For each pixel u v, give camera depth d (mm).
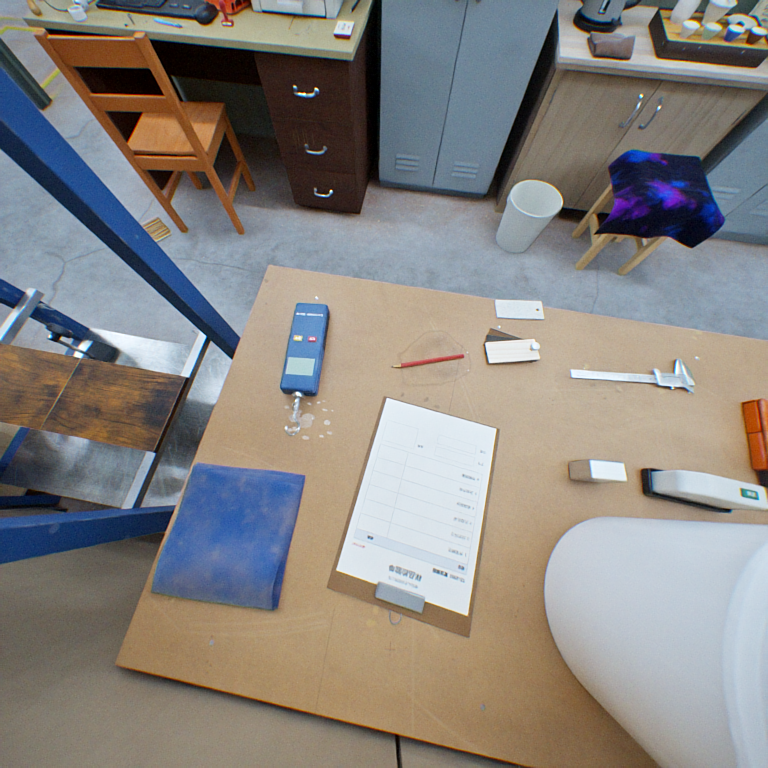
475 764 386
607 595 331
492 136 1507
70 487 876
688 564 275
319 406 550
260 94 1840
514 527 480
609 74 1184
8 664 399
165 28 1149
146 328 1544
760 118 1247
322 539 473
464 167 1669
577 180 1565
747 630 206
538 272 1674
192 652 423
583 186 1586
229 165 1978
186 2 1193
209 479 501
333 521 482
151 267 546
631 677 284
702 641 231
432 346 593
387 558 461
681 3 1097
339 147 1436
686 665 236
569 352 589
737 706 194
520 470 511
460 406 550
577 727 396
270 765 332
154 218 1803
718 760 210
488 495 494
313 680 412
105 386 748
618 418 543
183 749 331
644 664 271
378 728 395
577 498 495
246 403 551
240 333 1535
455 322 613
